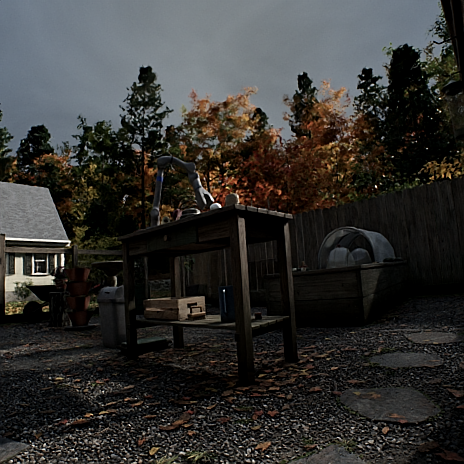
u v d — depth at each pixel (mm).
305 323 3215
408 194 4721
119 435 1093
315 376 1599
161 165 2332
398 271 4124
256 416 1184
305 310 3224
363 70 36051
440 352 1672
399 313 3192
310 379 1575
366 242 5156
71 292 4203
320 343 2349
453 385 1182
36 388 1644
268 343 2572
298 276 3303
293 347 1935
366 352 1897
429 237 4484
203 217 1798
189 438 1064
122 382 1765
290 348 1934
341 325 2953
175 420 1224
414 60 14940
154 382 1735
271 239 2101
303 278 3263
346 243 4890
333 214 5583
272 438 1012
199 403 1398
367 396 1228
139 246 2303
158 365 2127
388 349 1889
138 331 3807
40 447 988
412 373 1412
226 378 1744
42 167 35597
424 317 2783
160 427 1137
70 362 2271
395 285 3913
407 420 975
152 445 1012
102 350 2695
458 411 981
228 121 43259
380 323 2824
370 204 5137
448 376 1309
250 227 1815
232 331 3333
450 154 13903
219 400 1413
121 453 970
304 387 1457
